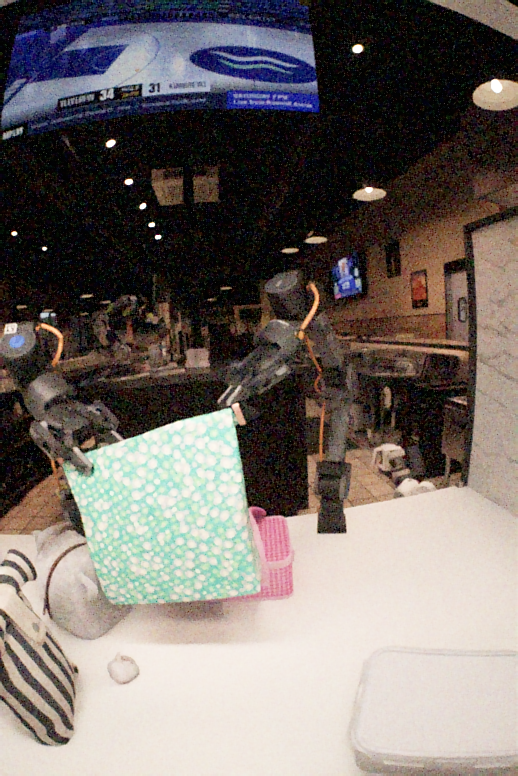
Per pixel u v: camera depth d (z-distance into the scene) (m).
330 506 0.858
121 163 5.575
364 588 0.648
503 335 0.823
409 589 0.623
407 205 5.728
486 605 0.530
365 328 8.418
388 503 0.993
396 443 3.590
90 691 0.404
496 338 0.852
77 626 0.502
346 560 0.750
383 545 0.789
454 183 4.322
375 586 0.649
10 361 0.421
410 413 3.277
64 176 2.144
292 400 2.052
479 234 0.840
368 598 0.617
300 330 0.584
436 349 3.136
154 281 2.729
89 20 1.009
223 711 0.391
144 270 5.599
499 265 0.790
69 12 0.955
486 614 0.507
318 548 0.808
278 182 2.571
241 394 0.532
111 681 0.431
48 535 0.535
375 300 7.712
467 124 3.191
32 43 0.987
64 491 0.776
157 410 1.945
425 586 0.623
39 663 0.321
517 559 0.635
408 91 3.681
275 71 1.291
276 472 2.123
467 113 3.111
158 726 0.358
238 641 0.535
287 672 0.462
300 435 2.090
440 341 3.498
